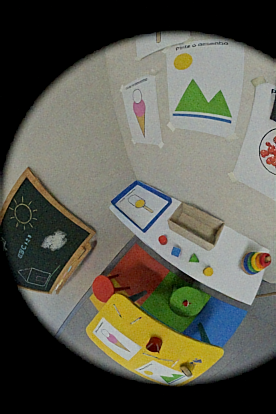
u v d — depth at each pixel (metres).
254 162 0.216
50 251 0.276
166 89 0.176
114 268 0.897
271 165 0.187
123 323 0.291
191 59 0.072
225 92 0.125
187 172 0.404
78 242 0.468
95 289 0.535
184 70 0.108
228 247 0.426
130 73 0.137
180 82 0.144
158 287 0.810
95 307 0.581
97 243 0.639
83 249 0.473
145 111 0.270
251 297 0.272
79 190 0.395
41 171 0.171
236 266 0.370
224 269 0.369
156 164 0.480
